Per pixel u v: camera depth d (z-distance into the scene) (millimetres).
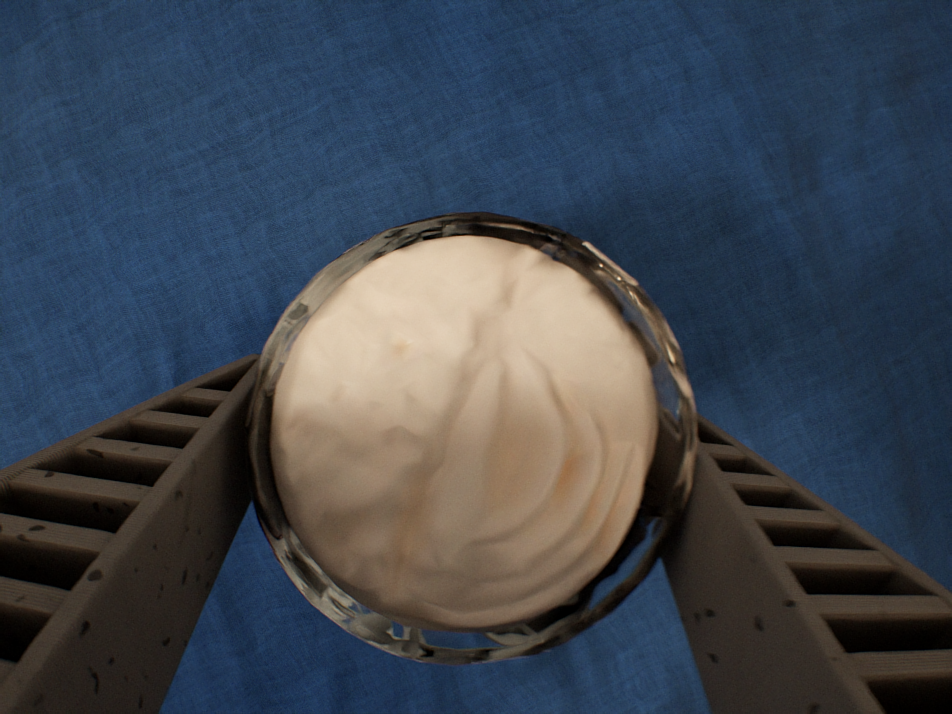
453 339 85
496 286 86
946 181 225
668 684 207
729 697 68
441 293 85
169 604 64
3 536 52
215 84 185
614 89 204
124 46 180
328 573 84
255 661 187
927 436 223
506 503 88
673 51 205
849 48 218
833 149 217
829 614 58
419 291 84
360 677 192
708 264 209
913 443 221
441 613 84
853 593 69
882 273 220
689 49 205
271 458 83
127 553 53
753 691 63
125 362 181
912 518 216
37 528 53
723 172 207
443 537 84
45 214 177
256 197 187
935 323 224
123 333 181
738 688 66
